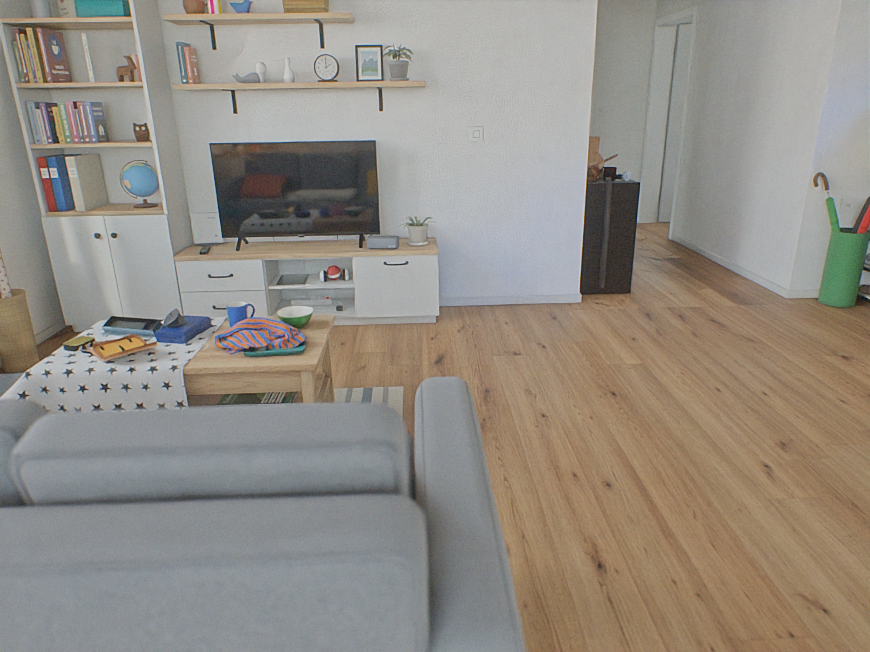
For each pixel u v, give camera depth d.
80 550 0.755
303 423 0.890
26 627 0.746
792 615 1.605
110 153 3.699
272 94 3.658
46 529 0.791
